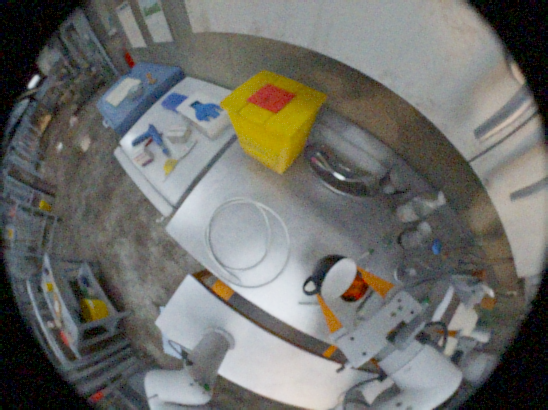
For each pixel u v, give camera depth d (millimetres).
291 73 442
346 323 386
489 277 340
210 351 323
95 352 430
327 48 129
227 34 382
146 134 575
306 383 384
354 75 331
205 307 473
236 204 477
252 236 454
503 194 76
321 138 539
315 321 391
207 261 433
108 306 859
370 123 434
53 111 2037
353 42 107
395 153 443
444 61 59
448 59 54
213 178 496
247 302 973
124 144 597
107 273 1165
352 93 385
